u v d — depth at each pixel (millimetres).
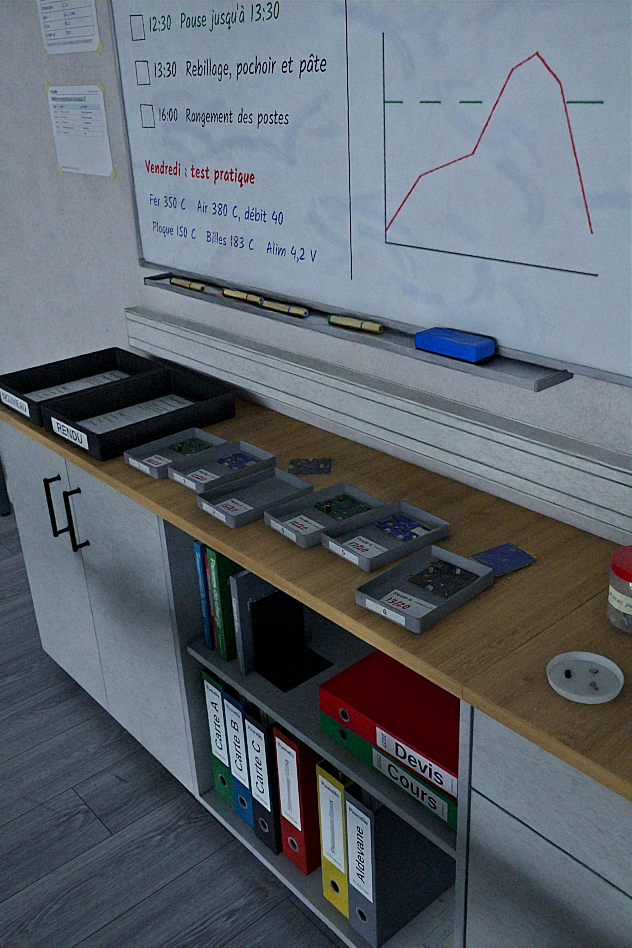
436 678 1143
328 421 1877
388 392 1640
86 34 2131
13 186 2701
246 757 1750
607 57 1171
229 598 1671
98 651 2133
